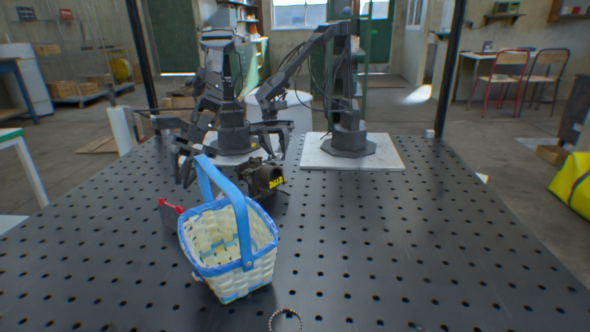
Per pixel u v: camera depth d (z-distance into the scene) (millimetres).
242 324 513
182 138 778
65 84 5143
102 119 4461
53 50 4892
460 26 1108
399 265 626
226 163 1076
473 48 4596
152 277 615
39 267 650
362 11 13372
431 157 1107
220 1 5144
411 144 1227
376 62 7436
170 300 562
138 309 546
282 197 883
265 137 926
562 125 2855
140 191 938
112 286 596
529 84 4727
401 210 806
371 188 916
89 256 677
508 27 4440
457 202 833
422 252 659
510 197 2239
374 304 542
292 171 1036
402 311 527
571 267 1604
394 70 7472
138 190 944
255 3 7159
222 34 927
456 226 738
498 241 684
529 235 700
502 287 568
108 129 4013
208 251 654
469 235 706
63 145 3507
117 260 663
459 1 1076
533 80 3869
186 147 728
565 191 2135
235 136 1149
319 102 5034
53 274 630
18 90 4359
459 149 3079
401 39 7175
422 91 5575
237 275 512
